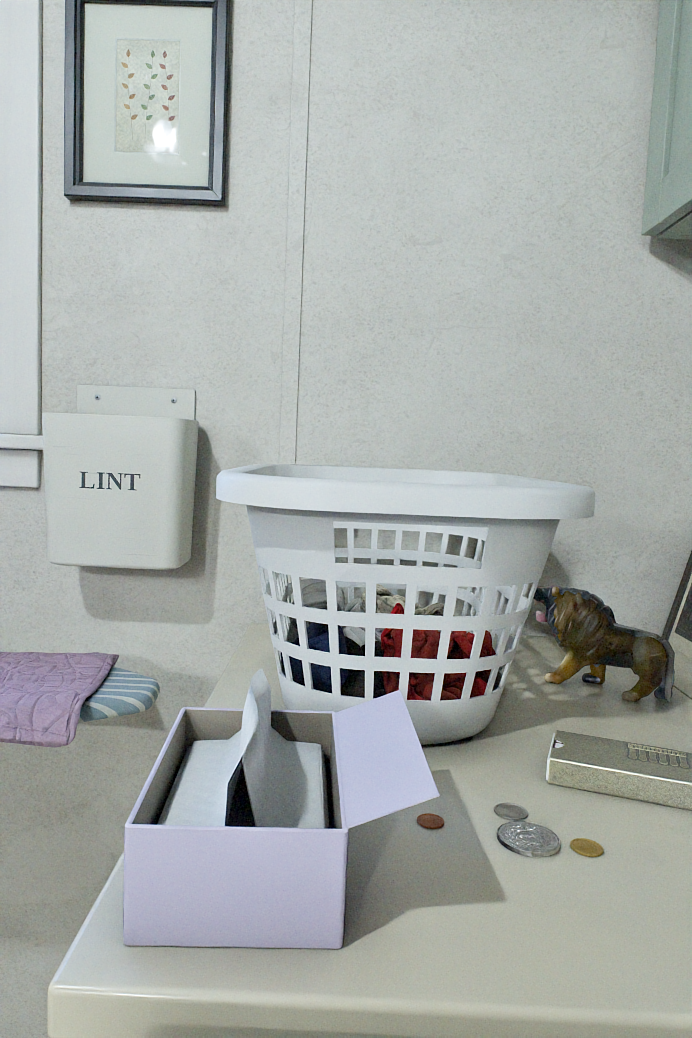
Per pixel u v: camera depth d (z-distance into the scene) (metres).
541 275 1.047
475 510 0.557
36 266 1.047
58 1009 0.349
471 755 0.636
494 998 0.353
